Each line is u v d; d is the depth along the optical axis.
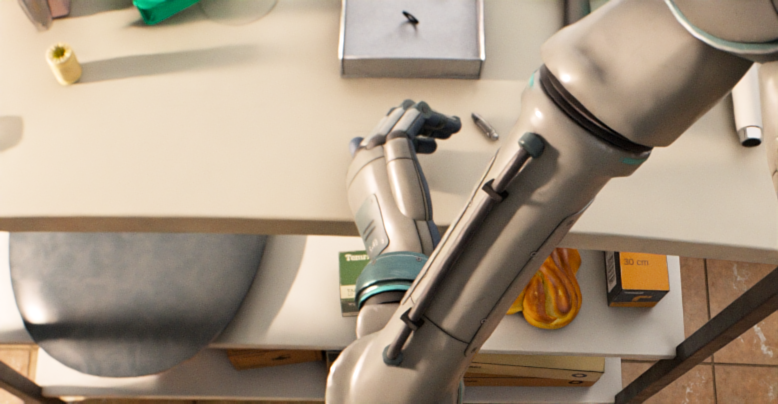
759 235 0.713
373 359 0.454
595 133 0.354
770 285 0.892
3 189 0.506
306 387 1.293
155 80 0.564
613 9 0.334
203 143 0.569
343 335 1.022
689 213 0.695
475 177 0.638
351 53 0.620
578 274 1.149
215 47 0.586
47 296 0.858
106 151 0.540
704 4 0.294
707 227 0.698
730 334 1.025
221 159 0.571
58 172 0.524
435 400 0.466
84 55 0.546
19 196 0.510
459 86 0.650
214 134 0.573
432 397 0.461
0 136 0.511
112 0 0.562
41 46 0.534
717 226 0.701
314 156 0.597
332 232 0.614
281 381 1.281
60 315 0.861
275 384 1.277
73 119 0.535
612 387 1.471
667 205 0.689
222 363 1.253
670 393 1.637
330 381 0.465
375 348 0.454
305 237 1.031
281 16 0.610
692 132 0.714
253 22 0.601
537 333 1.111
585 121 0.351
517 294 0.438
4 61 0.520
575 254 1.119
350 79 0.620
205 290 0.931
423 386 0.452
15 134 0.516
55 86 0.533
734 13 0.289
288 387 1.283
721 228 0.702
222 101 0.580
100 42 0.552
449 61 0.623
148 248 0.912
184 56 0.575
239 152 0.577
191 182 0.560
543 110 0.352
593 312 1.144
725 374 1.686
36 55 0.531
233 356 1.181
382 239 0.514
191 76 0.575
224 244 0.949
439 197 0.624
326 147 0.602
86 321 0.871
